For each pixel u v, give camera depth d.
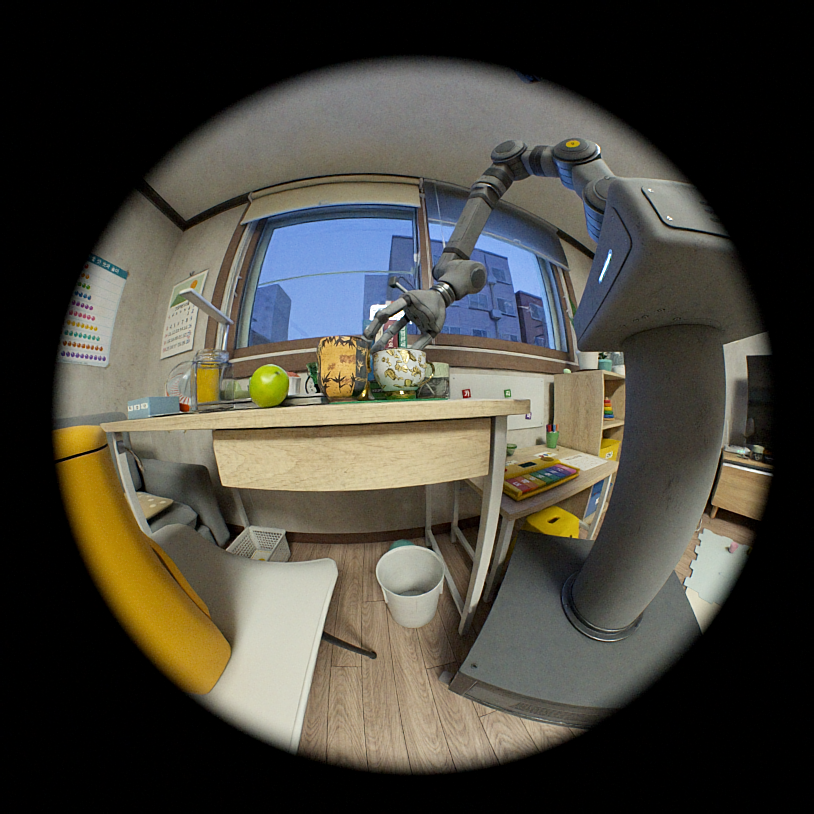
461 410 0.223
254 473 0.199
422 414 0.215
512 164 0.175
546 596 0.235
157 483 0.356
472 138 0.313
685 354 0.074
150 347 0.444
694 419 0.072
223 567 0.165
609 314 0.124
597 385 0.611
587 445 0.674
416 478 0.242
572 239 0.897
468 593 0.320
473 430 0.252
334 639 0.182
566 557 0.322
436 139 0.346
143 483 0.323
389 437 0.231
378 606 0.456
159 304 0.421
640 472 0.140
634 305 0.088
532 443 0.946
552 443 0.811
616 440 0.720
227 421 0.169
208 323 0.549
